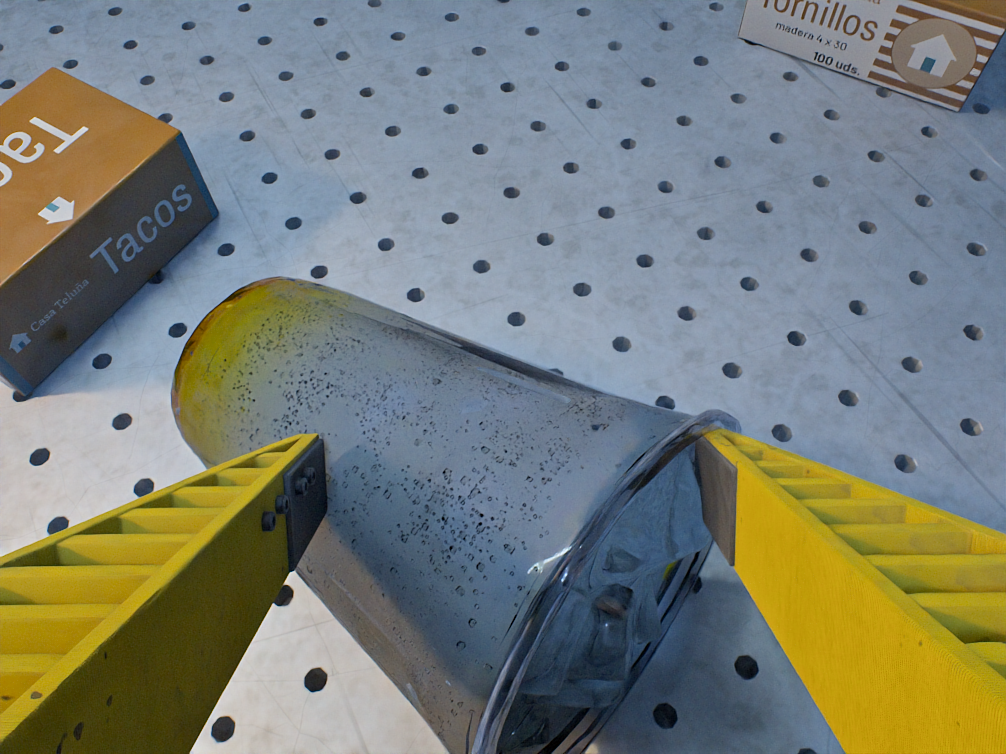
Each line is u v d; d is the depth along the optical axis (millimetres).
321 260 295
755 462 145
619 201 306
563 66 348
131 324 283
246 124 331
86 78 347
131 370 273
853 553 102
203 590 107
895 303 279
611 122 327
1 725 68
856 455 251
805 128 322
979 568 99
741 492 142
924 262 288
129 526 122
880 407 260
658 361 270
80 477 254
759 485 132
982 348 270
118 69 350
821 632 107
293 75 345
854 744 97
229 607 117
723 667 221
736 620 227
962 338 272
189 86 343
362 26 360
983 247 291
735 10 359
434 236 299
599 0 365
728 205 303
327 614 231
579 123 327
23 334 256
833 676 103
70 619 88
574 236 298
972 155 313
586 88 337
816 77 337
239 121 332
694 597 231
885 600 89
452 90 338
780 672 220
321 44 355
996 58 339
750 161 314
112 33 362
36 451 260
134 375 272
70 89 284
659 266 290
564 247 295
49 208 257
